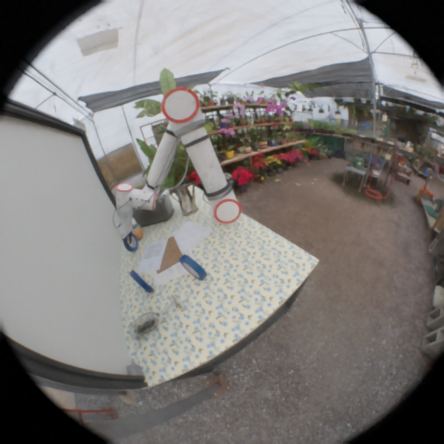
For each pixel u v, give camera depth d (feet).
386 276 2.431
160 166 1.769
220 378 1.836
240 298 1.368
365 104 10.852
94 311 0.872
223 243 2.100
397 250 2.796
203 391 1.141
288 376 1.625
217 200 1.740
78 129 1.609
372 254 3.209
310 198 6.609
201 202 3.340
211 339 1.049
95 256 1.447
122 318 1.251
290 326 2.569
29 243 0.401
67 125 1.124
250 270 1.634
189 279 1.679
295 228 5.176
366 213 4.744
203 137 1.321
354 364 1.232
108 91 5.605
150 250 2.256
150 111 8.594
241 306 1.292
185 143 1.344
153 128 6.367
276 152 10.696
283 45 4.749
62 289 0.612
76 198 1.423
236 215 1.919
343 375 1.160
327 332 2.134
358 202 5.488
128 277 1.823
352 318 2.119
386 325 1.472
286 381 1.542
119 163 12.346
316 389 1.165
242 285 1.492
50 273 0.548
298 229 5.089
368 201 5.347
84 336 0.545
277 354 2.111
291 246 1.781
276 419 0.834
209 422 0.922
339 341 1.842
